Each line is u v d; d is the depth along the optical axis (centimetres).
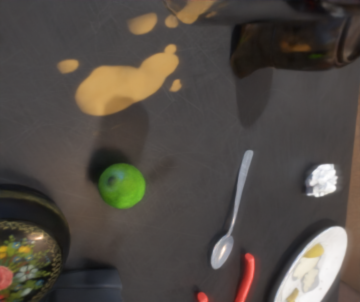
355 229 122.6
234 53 26.2
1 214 15.5
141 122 23.5
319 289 62.3
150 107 23.5
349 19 17.4
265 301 51.5
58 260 17.8
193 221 31.7
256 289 47.5
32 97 18.1
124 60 20.8
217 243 34.3
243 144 32.2
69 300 21.4
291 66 22.1
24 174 19.4
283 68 23.1
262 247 43.6
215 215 33.7
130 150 23.8
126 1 19.5
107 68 20.3
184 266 33.6
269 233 43.3
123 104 21.9
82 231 23.7
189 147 27.6
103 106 21.1
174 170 27.4
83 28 18.5
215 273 38.2
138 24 20.5
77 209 22.8
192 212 31.1
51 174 20.6
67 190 21.7
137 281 29.8
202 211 32.1
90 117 20.8
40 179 20.2
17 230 15.6
